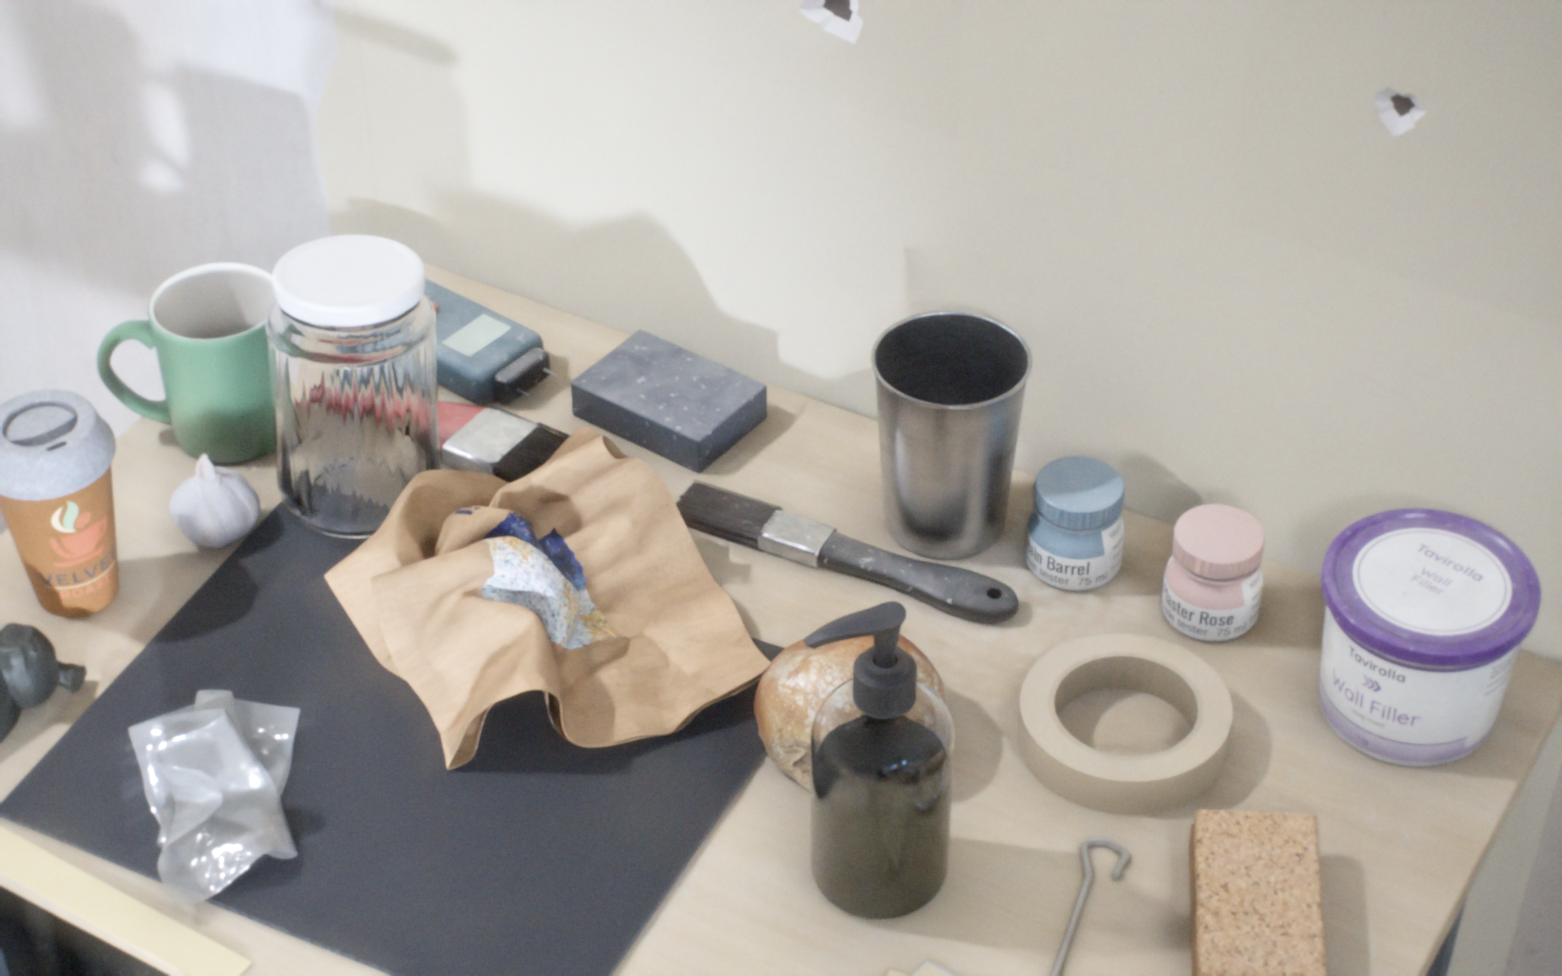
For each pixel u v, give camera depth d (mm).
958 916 1359
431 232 1816
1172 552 1501
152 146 1920
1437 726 1408
